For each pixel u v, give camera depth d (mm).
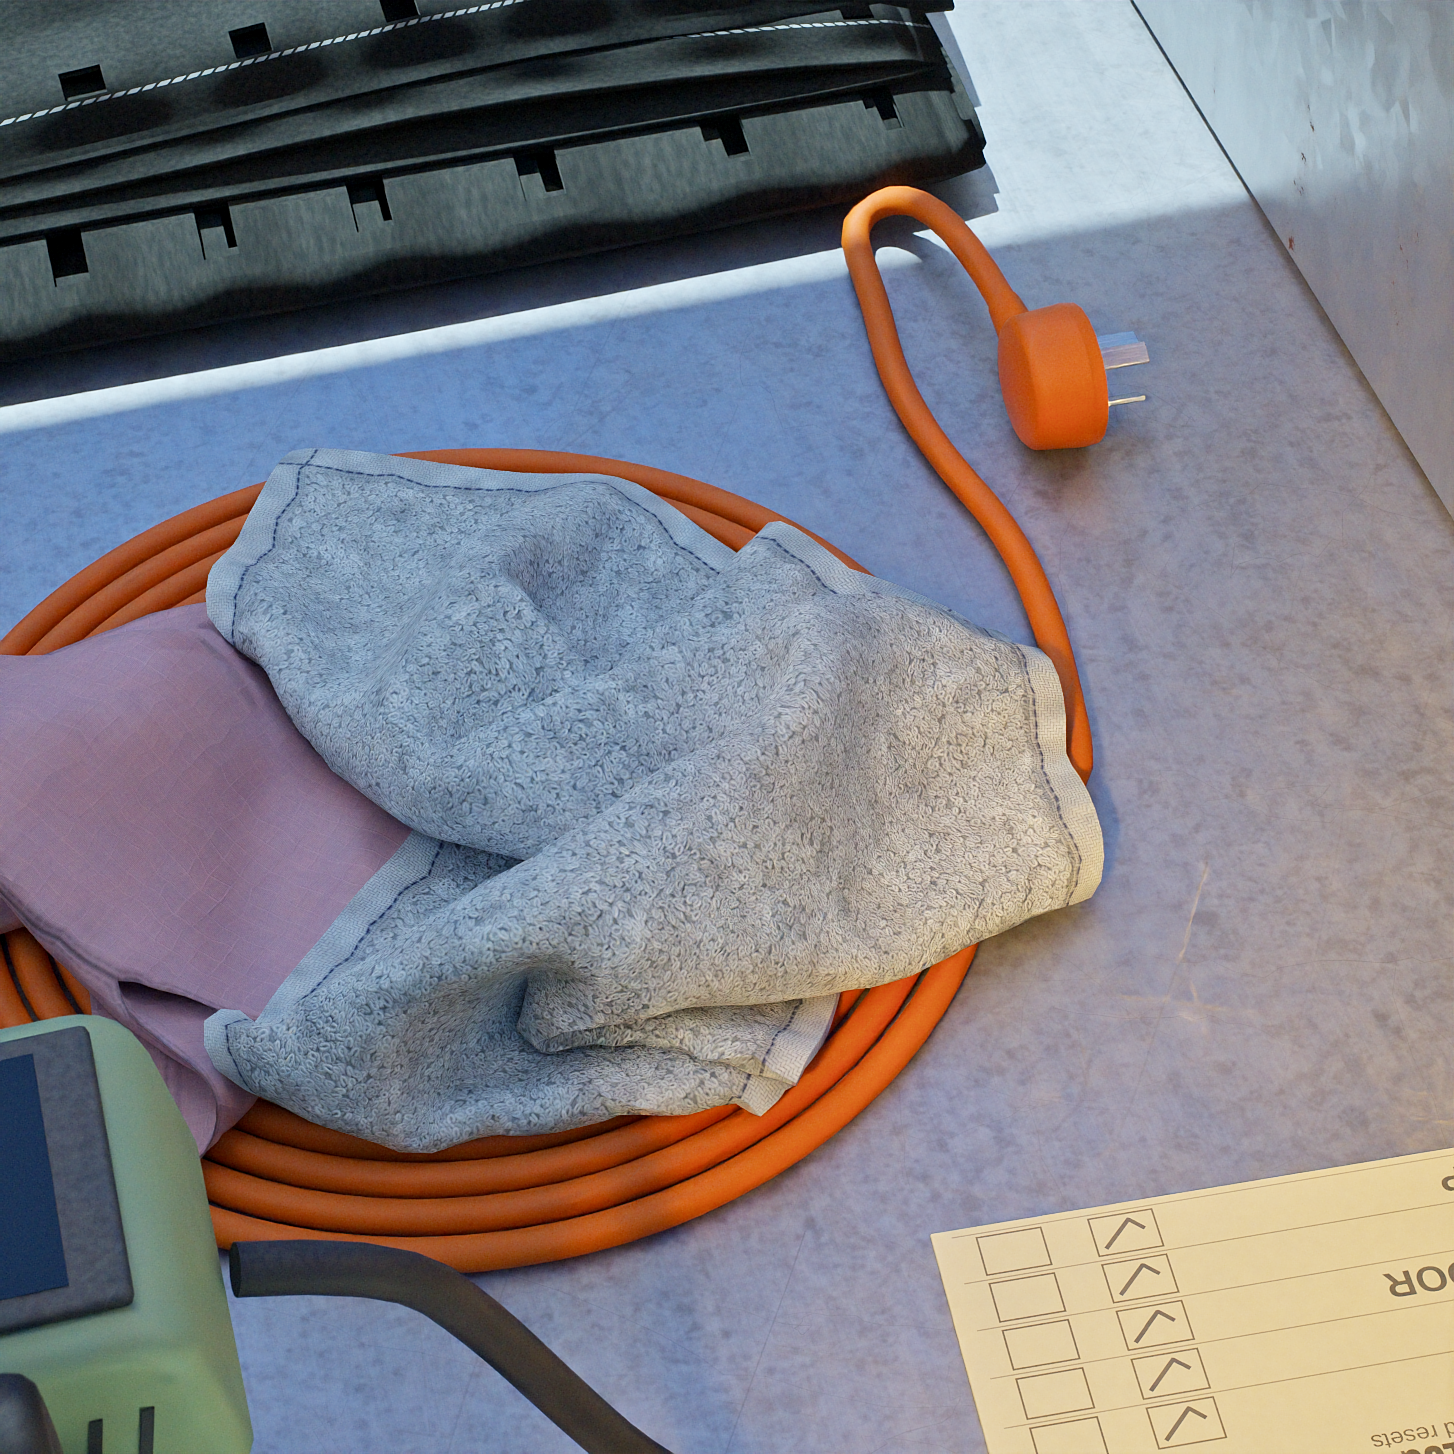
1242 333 978
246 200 988
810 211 1023
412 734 811
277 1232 758
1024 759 835
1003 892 807
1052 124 1050
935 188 1029
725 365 974
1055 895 814
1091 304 989
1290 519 923
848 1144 781
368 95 996
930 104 1020
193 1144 624
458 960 742
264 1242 606
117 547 916
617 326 988
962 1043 800
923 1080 793
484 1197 764
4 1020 803
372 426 960
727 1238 764
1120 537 920
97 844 803
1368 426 948
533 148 1001
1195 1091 789
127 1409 561
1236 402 957
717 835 762
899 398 951
